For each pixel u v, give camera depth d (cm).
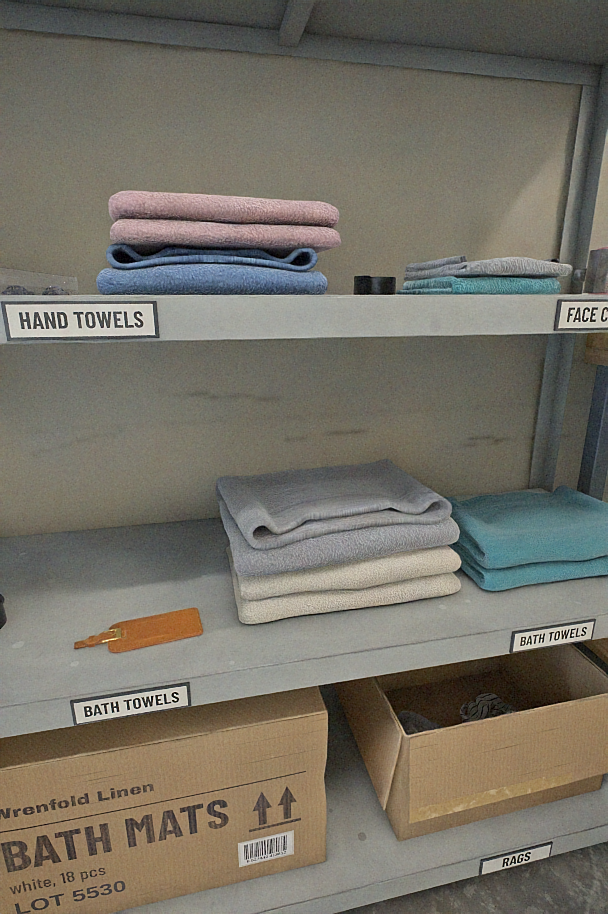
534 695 104.8
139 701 56.4
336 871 76.2
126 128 80.6
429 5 73.1
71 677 57.5
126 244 49.3
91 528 98.0
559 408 108.9
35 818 63.5
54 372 88.5
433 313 51.2
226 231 48.7
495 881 83.5
